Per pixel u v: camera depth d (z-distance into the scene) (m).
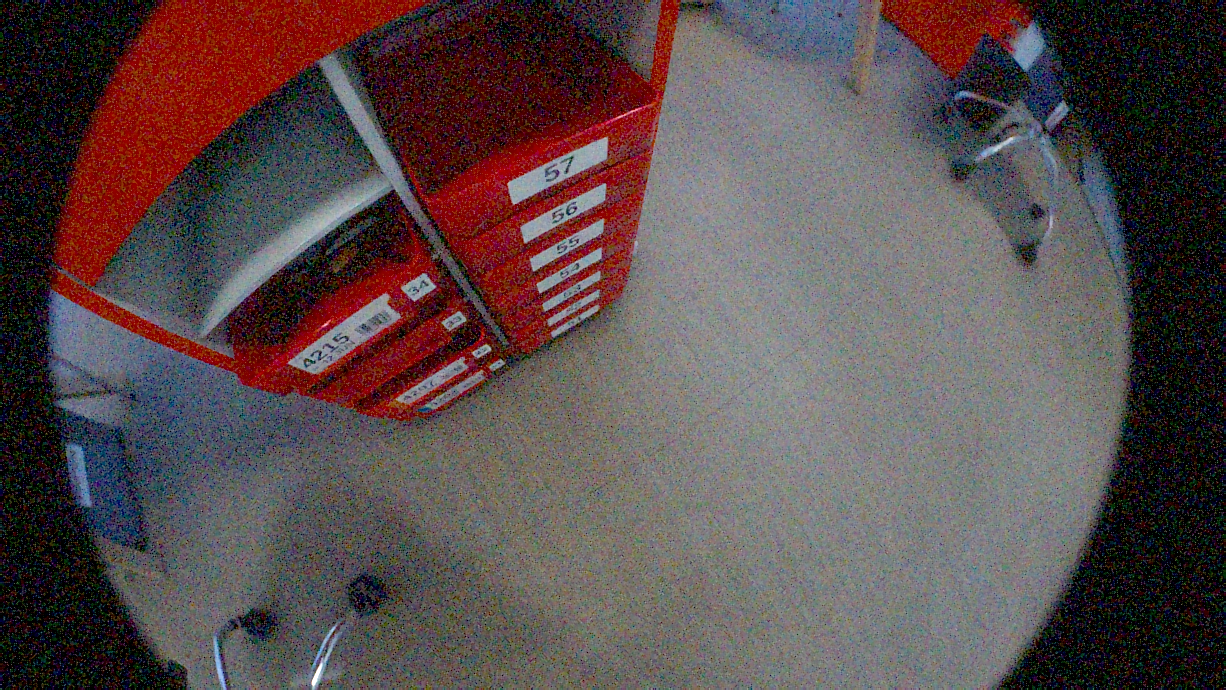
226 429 0.511
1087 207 0.807
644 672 0.417
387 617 0.434
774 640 0.425
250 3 0.067
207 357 0.184
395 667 0.406
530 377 0.551
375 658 0.408
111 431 0.438
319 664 0.267
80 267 0.067
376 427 0.525
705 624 0.440
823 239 0.626
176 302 0.158
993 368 0.547
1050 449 0.476
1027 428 0.500
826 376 0.550
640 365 0.557
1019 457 0.482
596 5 0.222
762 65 0.787
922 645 0.383
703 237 0.621
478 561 0.471
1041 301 0.602
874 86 0.804
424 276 0.235
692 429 0.529
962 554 0.435
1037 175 0.789
